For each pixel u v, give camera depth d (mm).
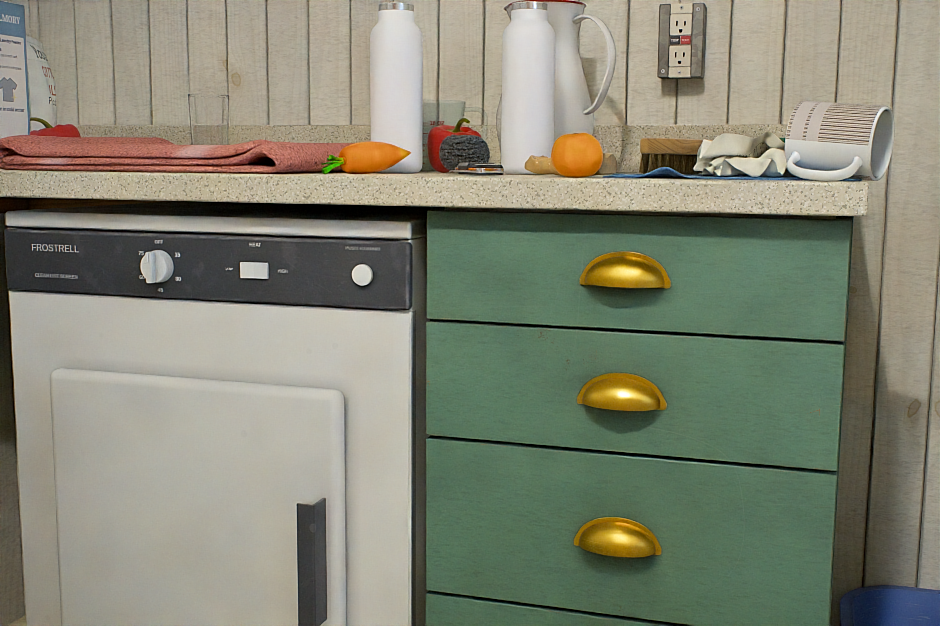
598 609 1304
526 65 1473
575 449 1296
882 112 1205
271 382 1402
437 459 1341
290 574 1394
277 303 1385
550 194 1222
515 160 1495
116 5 2078
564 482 1295
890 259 1719
